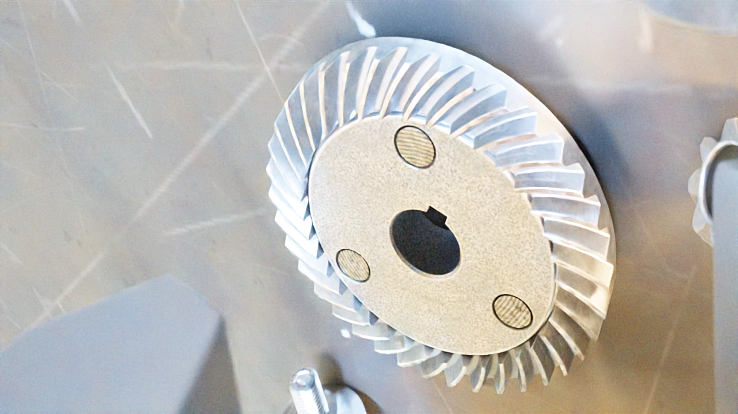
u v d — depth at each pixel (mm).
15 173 254
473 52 157
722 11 69
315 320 230
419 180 162
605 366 190
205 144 208
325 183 174
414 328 188
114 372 60
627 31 142
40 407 57
